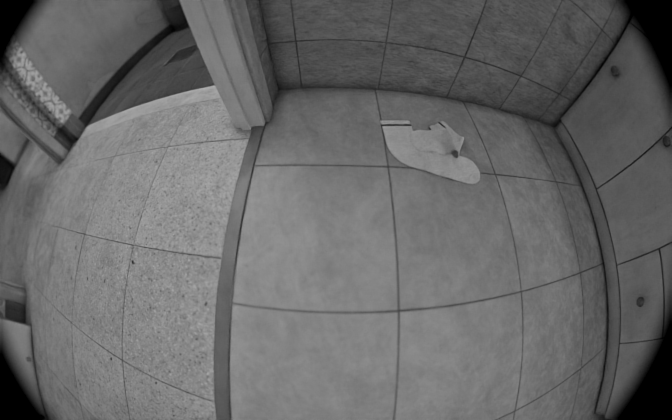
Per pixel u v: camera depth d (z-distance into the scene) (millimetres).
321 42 486
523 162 516
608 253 326
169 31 1199
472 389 279
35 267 349
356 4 376
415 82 589
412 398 288
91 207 476
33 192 546
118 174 528
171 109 646
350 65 555
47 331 246
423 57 500
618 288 246
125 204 477
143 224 449
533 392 236
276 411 282
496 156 522
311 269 407
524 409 219
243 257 418
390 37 457
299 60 541
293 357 335
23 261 345
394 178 490
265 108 530
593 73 292
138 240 430
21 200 531
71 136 625
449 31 404
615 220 305
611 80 222
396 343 342
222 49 339
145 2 784
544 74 414
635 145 192
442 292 379
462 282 384
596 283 323
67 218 459
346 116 577
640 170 185
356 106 596
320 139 542
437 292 379
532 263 385
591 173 420
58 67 370
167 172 516
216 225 448
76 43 417
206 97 654
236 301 379
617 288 251
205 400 280
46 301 301
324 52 516
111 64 769
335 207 461
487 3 291
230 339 346
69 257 393
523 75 454
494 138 553
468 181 482
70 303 326
